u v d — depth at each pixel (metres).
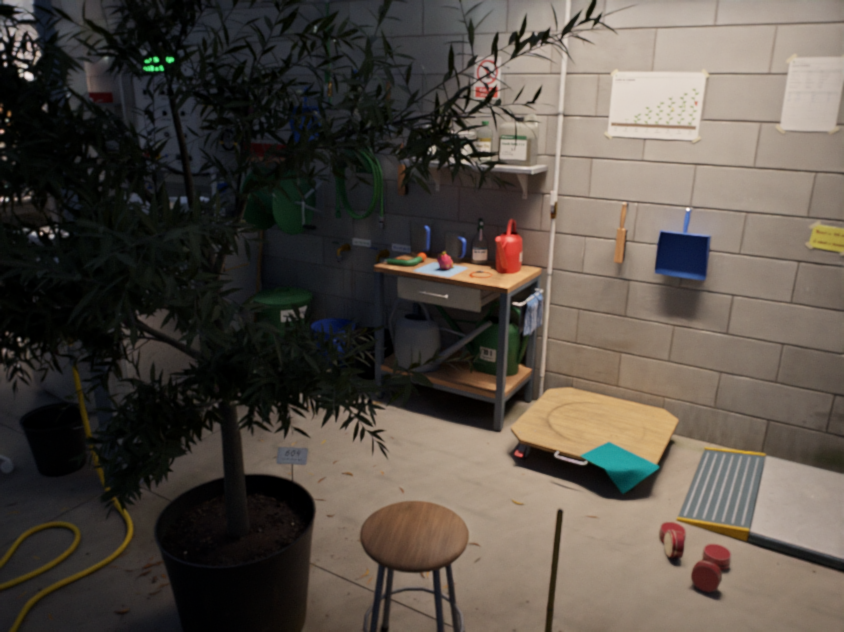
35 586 2.420
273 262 4.714
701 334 3.344
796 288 3.068
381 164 4.036
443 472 3.184
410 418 3.706
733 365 3.305
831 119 2.823
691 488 3.063
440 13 3.587
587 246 3.522
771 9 2.827
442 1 3.563
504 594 2.413
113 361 1.805
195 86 1.432
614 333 3.575
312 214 4.313
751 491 2.973
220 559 2.034
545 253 3.653
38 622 2.256
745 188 3.065
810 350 3.108
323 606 2.347
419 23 3.664
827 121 2.832
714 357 3.342
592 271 3.545
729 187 3.098
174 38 1.286
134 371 3.763
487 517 2.851
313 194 4.288
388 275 4.233
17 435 3.472
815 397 3.152
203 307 0.885
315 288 4.578
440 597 1.899
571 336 3.707
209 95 1.268
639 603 2.375
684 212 3.229
